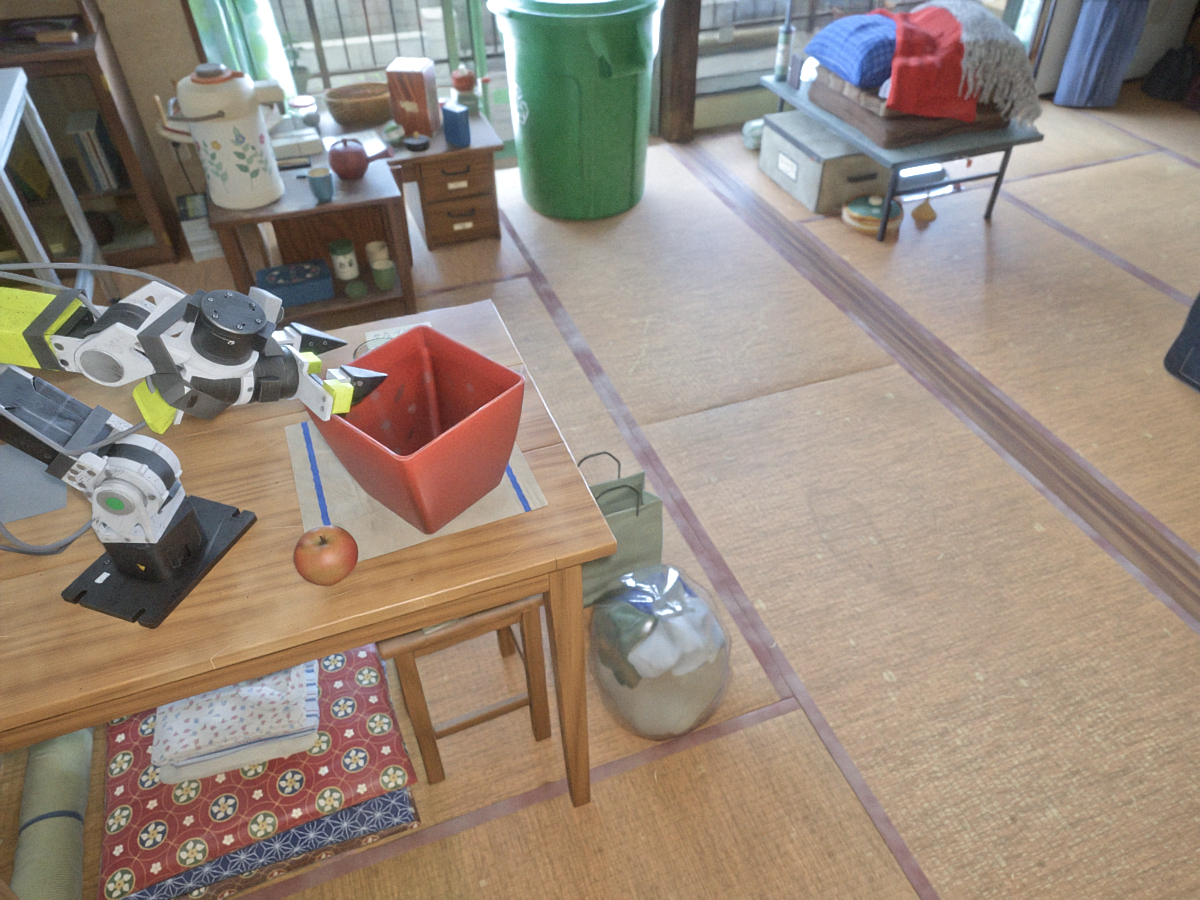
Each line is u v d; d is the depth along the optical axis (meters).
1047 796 1.522
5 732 0.921
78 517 1.071
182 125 2.758
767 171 3.463
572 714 1.308
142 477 0.899
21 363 0.794
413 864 1.437
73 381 1.282
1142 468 2.157
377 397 1.073
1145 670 1.715
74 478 0.886
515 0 2.764
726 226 3.158
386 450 0.907
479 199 2.968
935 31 2.932
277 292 2.423
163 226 2.849
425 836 1.470
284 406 1.235
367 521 1.060
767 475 2.145
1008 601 1.845
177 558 0.982
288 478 1.121
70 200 2.534
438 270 2.925
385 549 1.025
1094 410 2.331
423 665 1.729
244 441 1.178
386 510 1.074
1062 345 2.563
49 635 0.937
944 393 2.391
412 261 2.865
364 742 1.419
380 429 1.091
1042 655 1.742
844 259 2.964
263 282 2.444
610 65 2.739
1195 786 1.537
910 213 3.220
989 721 1.631
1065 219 3.169
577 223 3.183
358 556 1.017
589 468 2.169
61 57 2.459
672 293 2.806
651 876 1.420
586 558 1.032
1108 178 3.426
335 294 2.522
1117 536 1.984
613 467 2.171
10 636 0.937
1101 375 2.449
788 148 3.274
